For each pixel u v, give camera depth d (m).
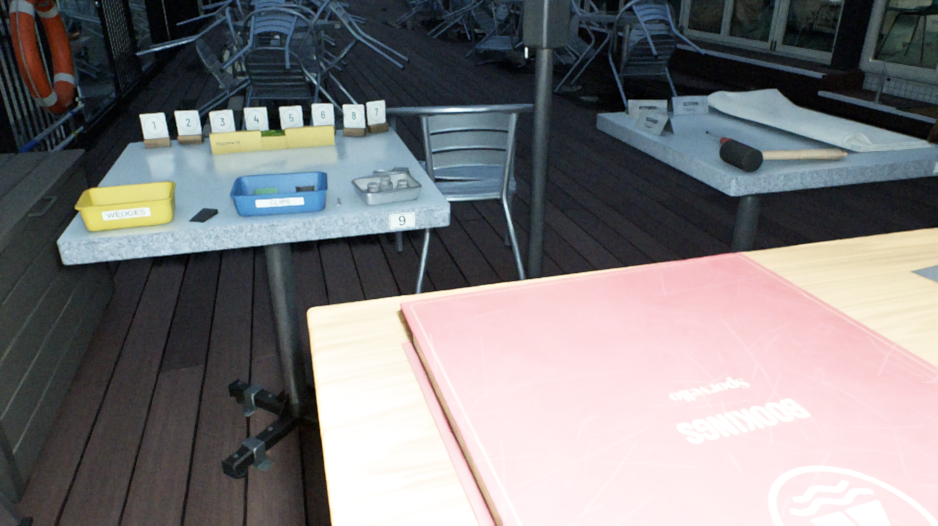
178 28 9.377
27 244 1.739
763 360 0.296
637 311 0.337
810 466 0.234
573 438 0.247
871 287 0.421
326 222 1.240
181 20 9.814
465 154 2.200
